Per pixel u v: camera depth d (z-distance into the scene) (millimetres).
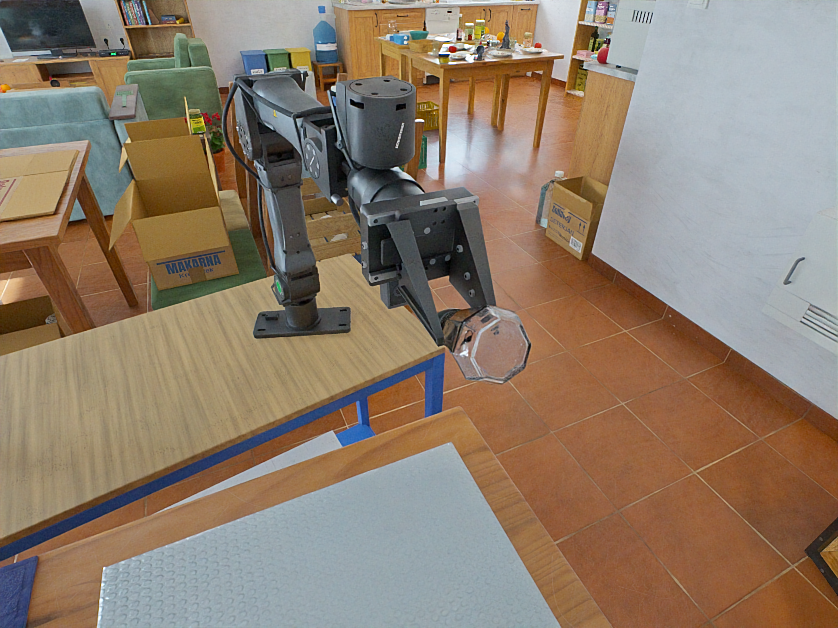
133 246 2734
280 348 884
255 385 808
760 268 1755
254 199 1884
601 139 2623
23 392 792
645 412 1759
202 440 716
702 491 1499
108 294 2347
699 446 1638
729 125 1729
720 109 1744
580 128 2747
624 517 1428
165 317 958
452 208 382
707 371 1935
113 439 716
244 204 2246
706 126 1808
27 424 738
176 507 540
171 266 1543
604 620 450
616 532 1391
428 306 361
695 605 1235
